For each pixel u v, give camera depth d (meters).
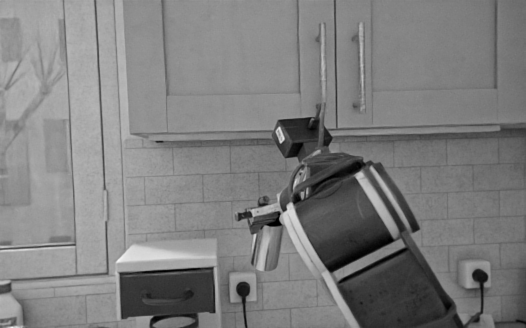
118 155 1.139
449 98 0.876
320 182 0.392
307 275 1.188
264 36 0.840
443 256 1.227
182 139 0.872
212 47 0.831
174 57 0.824
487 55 0.889
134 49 0.808
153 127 0.816
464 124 0.882
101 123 1.135
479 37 0.886
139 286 0.818
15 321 1.037
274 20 0.841
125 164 1.138
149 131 0.816
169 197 1.141
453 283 1.233
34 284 1.124
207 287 0.825
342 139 1.185
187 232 1.149
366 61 0.855
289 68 0.848
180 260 0.826
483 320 0.804
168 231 1.144
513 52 0.886
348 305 0.307
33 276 1.128
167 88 0.824
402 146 1.204
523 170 1.243
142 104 0.813
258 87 0.843
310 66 0.844
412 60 0.873
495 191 1.237
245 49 0.837
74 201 1.144
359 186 0.313
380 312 0.300
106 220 1.130
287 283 1.183
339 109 0.853
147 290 0.817
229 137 0.882
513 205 1.244
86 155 1.130
